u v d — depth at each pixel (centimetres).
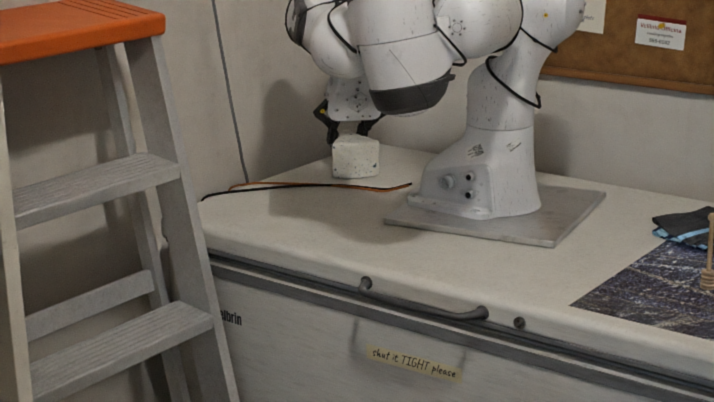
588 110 226.2
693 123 214.4
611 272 176.3
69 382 172.1
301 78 240.9
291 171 229.1
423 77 165.0
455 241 190.1
